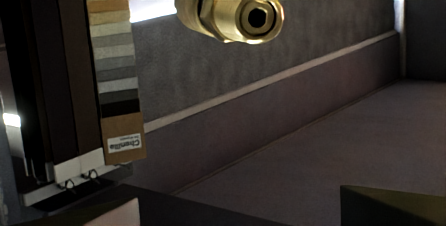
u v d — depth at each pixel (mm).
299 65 3912
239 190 3171
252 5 166
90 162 2224
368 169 3319
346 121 4056
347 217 127
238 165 3478
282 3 3702
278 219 2854
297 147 3679
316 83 4038
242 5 164
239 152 3538
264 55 3636
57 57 2066
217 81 3361
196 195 3146
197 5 188
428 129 3827
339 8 4173
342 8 4200
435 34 4702
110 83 2243
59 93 2091
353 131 3874
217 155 3399
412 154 3474
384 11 4651
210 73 3311
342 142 3710
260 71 3634
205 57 3270
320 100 4099
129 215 125
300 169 3373
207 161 3344
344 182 3184
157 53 3018
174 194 3155
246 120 3548
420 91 4573
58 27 2054
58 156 2123
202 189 3209
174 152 3148
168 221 2133
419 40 4780
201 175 3323
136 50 2918
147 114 3019
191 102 3239
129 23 2221
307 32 3944
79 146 2182
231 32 169
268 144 3712
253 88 3576
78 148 2181
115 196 2348
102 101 2250
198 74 3249
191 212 2186
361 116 4131
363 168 3335
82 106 2167
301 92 3924
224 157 3445
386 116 4100
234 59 3452
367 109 4260
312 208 2936
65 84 2102
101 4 2171
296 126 3931
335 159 3473
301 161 3476
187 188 3221
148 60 2976
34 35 2000
